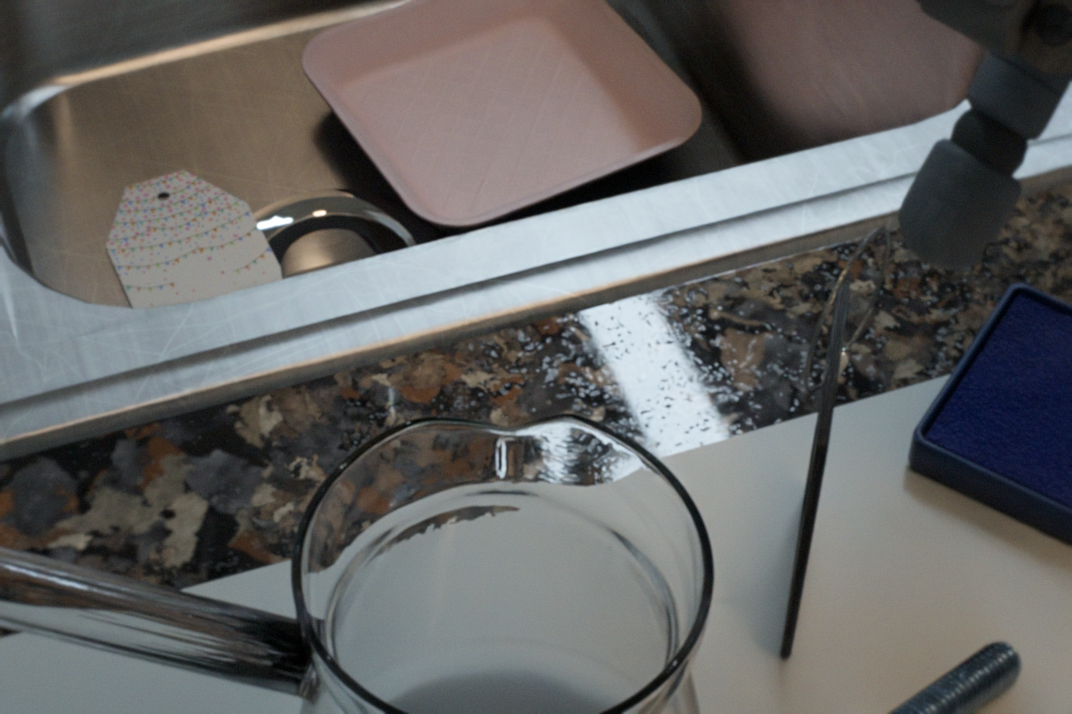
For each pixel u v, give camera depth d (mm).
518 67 966
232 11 972
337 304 632
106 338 622
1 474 592
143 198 909
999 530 582
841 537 580
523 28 984
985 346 612
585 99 952
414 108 947
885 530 582
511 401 612
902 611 564
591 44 965
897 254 653
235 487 590
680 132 918
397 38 962
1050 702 546
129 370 614
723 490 591
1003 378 604
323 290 636
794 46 865
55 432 598
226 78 962
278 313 630
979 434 590
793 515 585
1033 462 584
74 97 953
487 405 611
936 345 628
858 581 571
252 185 917
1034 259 652
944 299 641
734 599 567
